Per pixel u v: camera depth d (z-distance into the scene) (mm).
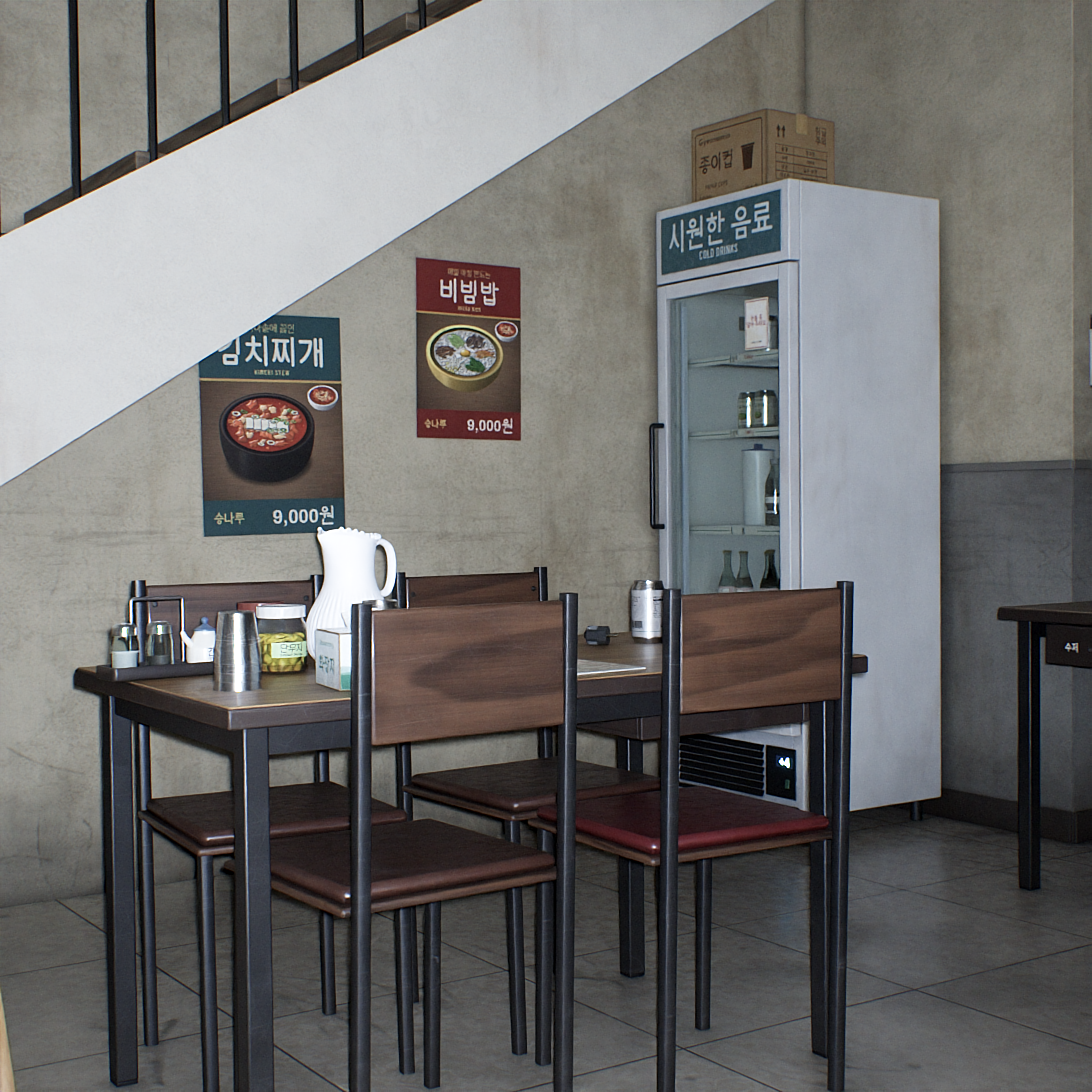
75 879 4074
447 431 4660
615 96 3873
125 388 3206
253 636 2372
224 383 4270
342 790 2969
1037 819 4038
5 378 3074
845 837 2643
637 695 2592
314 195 3431
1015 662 4737
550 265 4855
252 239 3353
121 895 2720
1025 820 4037
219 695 2304
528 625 2312
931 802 5016
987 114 4774
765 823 2623
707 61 5183
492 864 2353
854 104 5230
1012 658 4746
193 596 2984
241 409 4299
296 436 4391
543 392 4850
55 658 4035
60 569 4037
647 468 5079
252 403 4317
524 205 4798
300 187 3412
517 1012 2863
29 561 3993
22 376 3092
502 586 3314
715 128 4998
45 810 4028
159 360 3245
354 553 2686
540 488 4851
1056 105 4566
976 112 4808
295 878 2316
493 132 3680
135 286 3214
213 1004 2608
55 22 4003
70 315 3141
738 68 5257
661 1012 2480
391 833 2573
